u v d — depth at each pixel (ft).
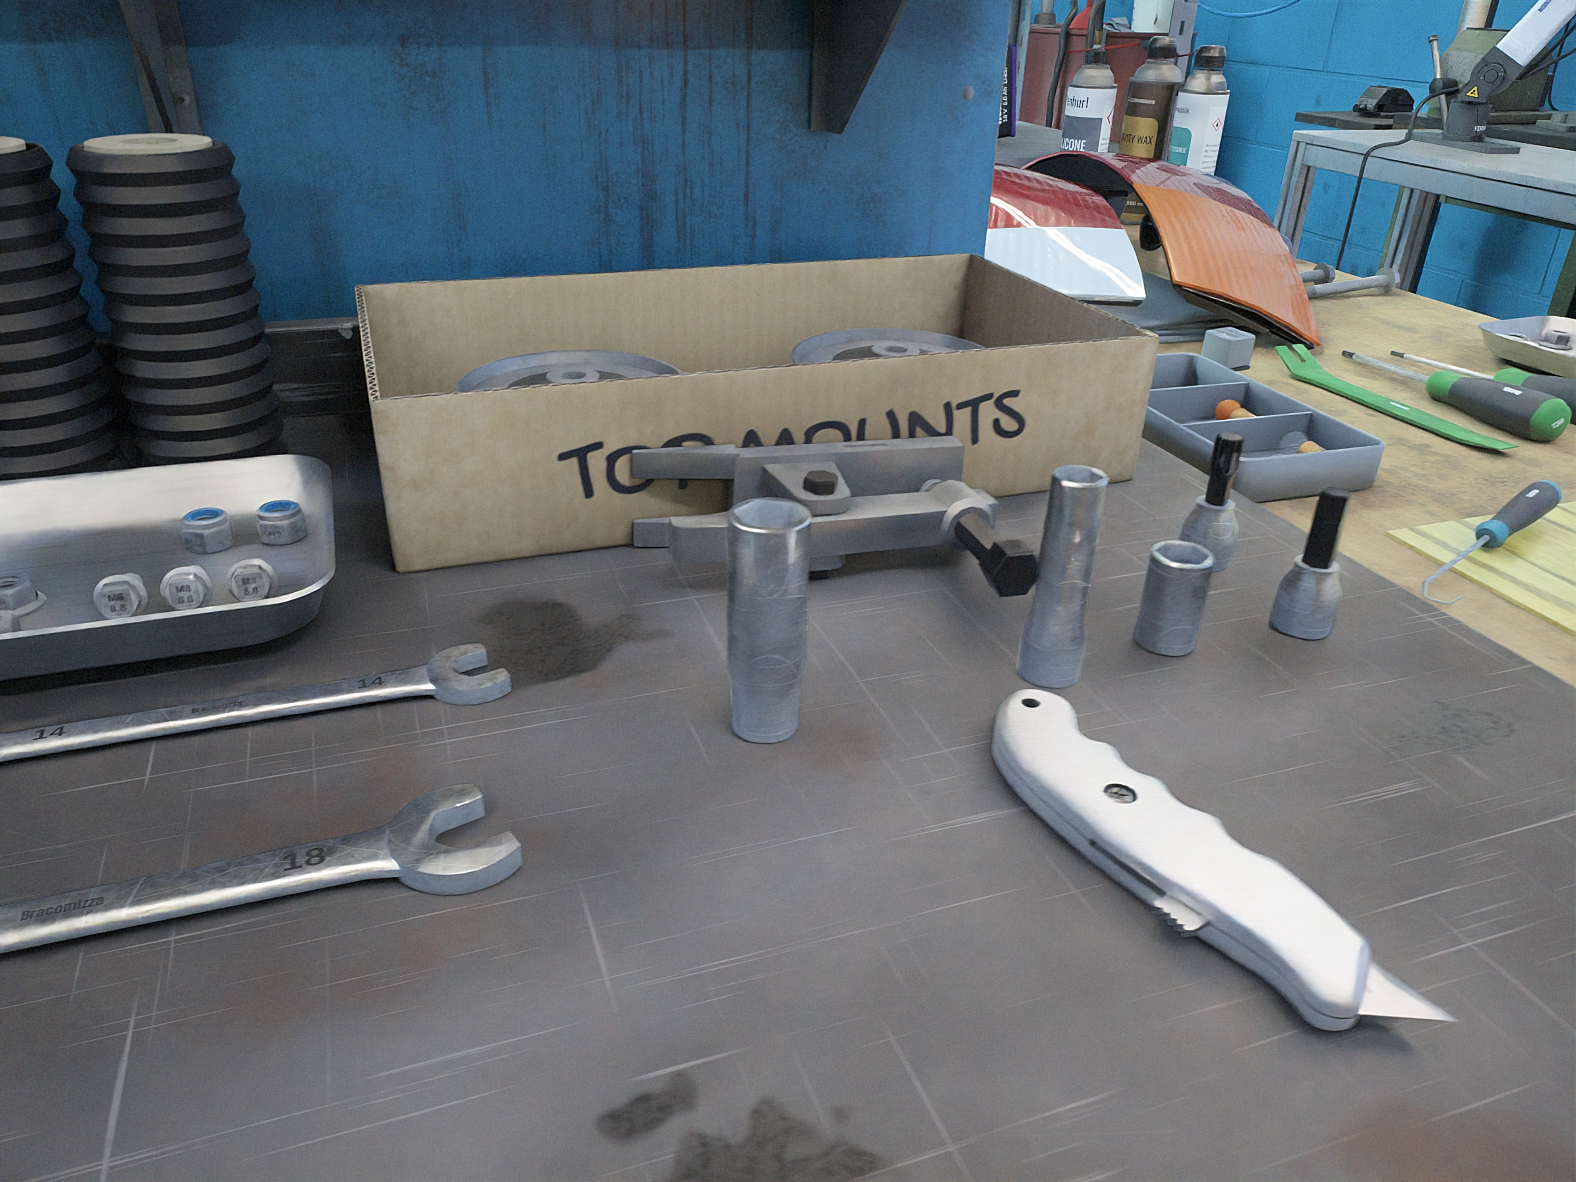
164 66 1.861
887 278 2.271
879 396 1.684
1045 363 1.756
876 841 1.106
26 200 1.562
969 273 2.322
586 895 1.031
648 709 1.293
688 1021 0.911
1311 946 0.932
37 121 1.871
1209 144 4.497
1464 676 1.402
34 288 1.601
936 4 2.277
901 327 2.329
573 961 0.962
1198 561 1.414
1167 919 1.024
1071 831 1.095
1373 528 2.179
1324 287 3.759
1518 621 1.871
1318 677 1.391
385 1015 0.908
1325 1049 0.903
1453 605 1.913
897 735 1.261
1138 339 1.794
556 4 2.050
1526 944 1.009
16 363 1.615
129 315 1.653
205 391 1.719
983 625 1.481
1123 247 3.249
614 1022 0.908
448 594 1.515
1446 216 10.245
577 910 1.014
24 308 1.601
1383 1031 0.920
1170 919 0.985
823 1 2.188
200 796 1.138
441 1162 0.798
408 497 1.512
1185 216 3.360
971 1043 0.899
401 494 1.508
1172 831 1.049
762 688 1.201
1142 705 1.327
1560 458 2.536
